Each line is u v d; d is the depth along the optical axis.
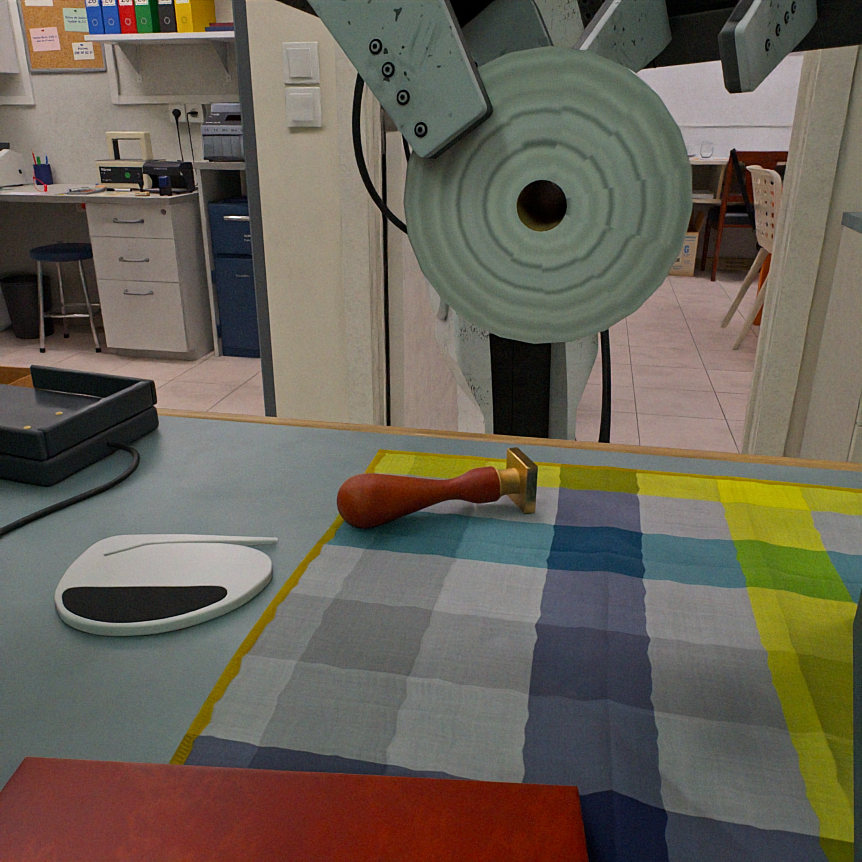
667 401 3.196
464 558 0.338
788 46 0.259
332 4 0.195
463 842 0.191
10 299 4.014
